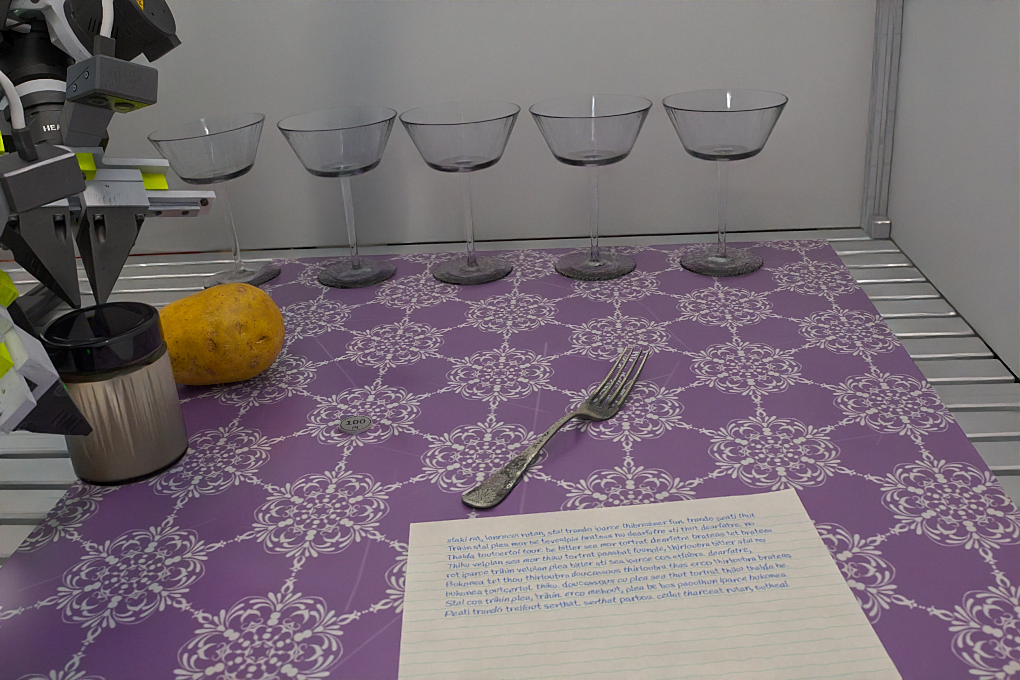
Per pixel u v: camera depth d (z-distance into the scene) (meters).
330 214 1.016
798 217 0.981
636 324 0.780
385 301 0.863
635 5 0.911
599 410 0.647
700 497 0.548
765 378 0.678
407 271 0.933
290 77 0.962
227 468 0.610
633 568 0.492
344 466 0.604
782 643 0.434
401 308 0.845
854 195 0.968
